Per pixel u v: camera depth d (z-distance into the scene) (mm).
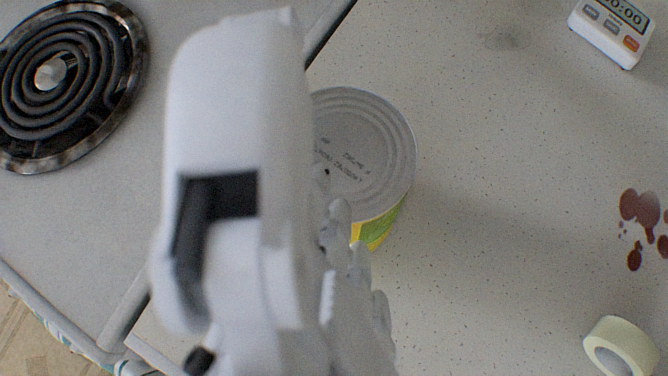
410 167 242
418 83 372
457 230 335
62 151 352
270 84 62
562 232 333
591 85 373
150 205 343
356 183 239
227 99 61
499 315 315
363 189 239
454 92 370
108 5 397
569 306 315
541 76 375
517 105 366
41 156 353
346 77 375
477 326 313
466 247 331
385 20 393
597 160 351
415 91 370
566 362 302
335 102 254
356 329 93
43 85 367
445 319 315
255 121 59
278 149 59
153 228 338
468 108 365
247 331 58
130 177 350
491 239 332
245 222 58
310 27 391
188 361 79
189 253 53
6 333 1182
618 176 346
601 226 333
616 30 363
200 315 58
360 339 92
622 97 369
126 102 363
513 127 360
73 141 364
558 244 330
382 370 98
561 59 381
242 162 57
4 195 347
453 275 325
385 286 323
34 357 1162
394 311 317
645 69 379
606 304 314
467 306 318
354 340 88
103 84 366
